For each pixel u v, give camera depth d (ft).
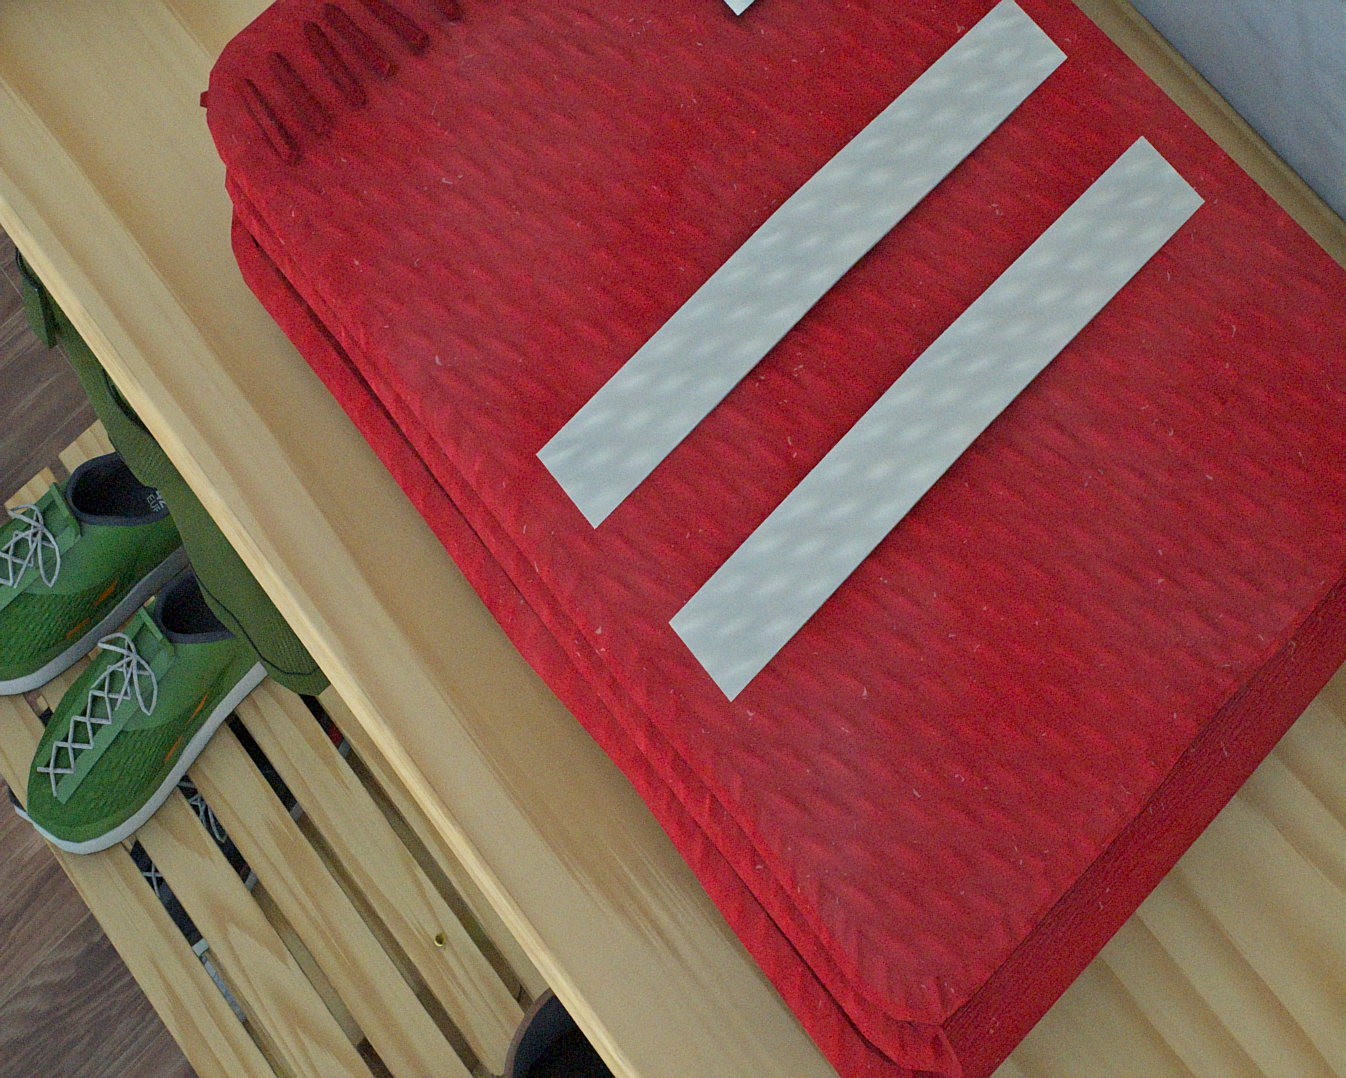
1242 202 1.451
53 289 1.641
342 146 1.463
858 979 1.267
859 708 1.321
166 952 5.937
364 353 1.454
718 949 1.429
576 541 1.360
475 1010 5.885
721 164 1.459
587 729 1.416
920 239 1.440
